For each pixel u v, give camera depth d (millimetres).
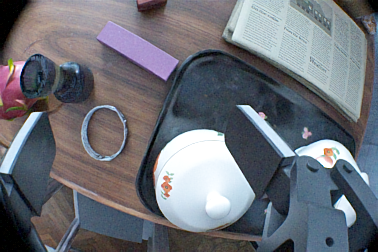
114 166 220
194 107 226
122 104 214
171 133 225
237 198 153
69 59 193
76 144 208
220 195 146
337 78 242
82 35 192
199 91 225
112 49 194
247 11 204
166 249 412
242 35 207
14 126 182
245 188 155
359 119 291
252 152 72
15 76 126
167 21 210
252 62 235
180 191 145
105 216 720
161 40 212
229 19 220
